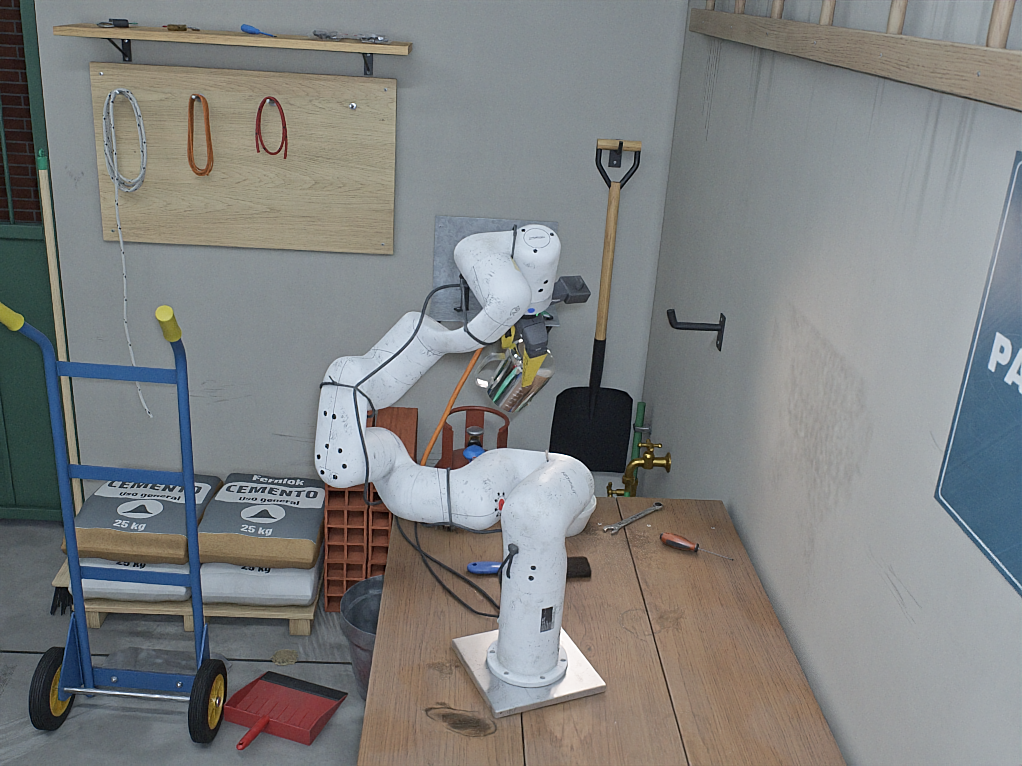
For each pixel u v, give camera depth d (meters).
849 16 1.562
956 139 1.203
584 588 1.775
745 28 2.004
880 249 1.411
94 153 2.825
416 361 1.501
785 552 1.754
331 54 2.754
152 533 2.767
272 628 2.910
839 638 1.494
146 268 2.954
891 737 1.303
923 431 1.257
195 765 2.389
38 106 2.799
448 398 3.147
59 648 2.467
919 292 1.285
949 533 1.178
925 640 1.224
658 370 2.933
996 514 1.074
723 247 2.265
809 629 1.620
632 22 2.755
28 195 5.959
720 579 1.831
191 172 2.839
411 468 1.528
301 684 2.684
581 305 3.052
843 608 1.485
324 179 2.862
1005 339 1.072
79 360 3.051
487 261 1.435
